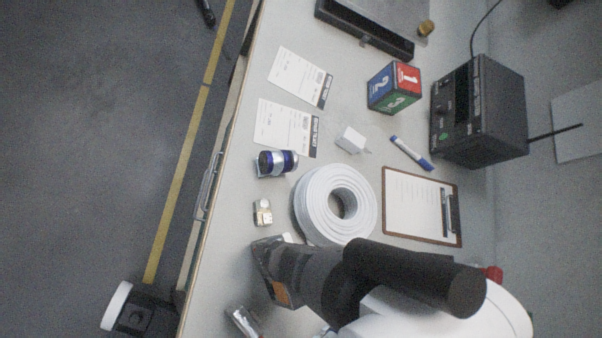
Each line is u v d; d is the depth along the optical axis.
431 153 0.665
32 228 1.148
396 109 0.623
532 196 0.630
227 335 0.443
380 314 0.193
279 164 0.474
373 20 0.621
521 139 0.580
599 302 0.493
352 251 0.235
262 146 0.532
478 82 0.586
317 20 0.643
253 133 0.532
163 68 1.468
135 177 1.312
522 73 0.724
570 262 0.542
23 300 1.091
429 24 0.623
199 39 1.569
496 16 0.840
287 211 0.520
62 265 1.153
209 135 1.468
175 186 1.359
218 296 0.451
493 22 0.844
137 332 1.006
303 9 0.637
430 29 0.622
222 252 0.468
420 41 0.644
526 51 0.730
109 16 1.438
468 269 0.158
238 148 0.516
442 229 0.620
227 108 1.258
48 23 1.338
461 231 0.642
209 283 0.451
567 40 0.650
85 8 1.408
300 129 0.564
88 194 1.237
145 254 1.256
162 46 1.492
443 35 0.775
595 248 0.516
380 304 0.202
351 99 0.624
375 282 0.232
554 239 0.574
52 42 1.326
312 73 0.603
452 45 0.778
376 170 0.604
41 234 1.153
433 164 0.659
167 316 1.055
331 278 0.257
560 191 0.586
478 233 0.657
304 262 0.320
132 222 1.267
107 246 1.217
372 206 0.511
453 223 0.628
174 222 1.323
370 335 0.177
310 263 0.296
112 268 1.205
